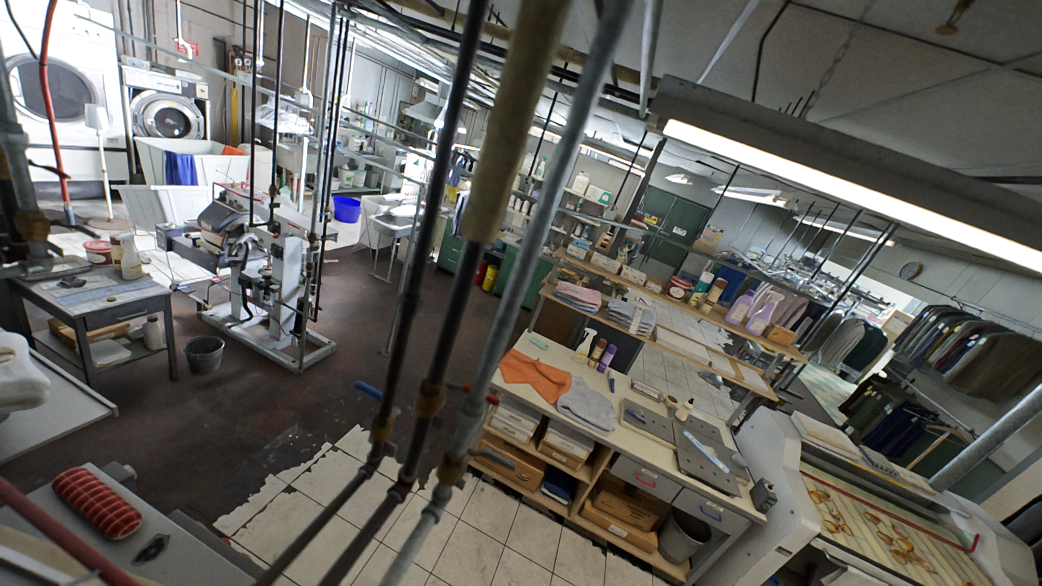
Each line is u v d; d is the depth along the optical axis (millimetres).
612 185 4663
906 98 1115
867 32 877
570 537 2285
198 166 4015
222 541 1096
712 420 2485
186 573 989
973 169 1456
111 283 1946
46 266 801
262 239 2552
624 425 2090
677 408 2380
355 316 3592
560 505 2293
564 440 2094
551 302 3987
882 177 688
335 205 5529
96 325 1790
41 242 780
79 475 1052
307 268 2155
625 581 2151
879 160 728
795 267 6207
